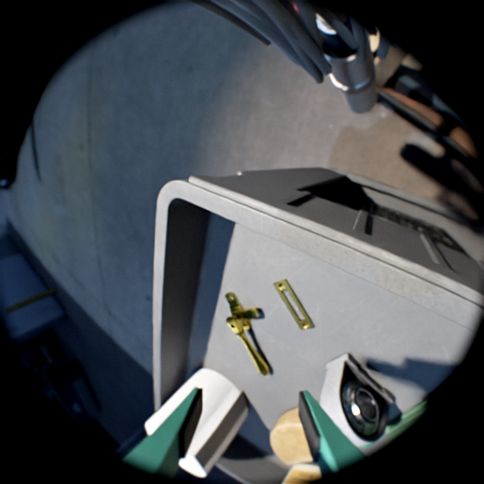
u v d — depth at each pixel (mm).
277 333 248
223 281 269
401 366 183
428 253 145
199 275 282
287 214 137
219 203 157
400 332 176
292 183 277
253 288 248
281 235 139
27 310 3621
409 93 536
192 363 368
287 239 137
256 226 146
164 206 188
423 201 538
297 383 255
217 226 249
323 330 216
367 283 181
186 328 316
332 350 217
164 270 219
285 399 275
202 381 323
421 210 596
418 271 107
